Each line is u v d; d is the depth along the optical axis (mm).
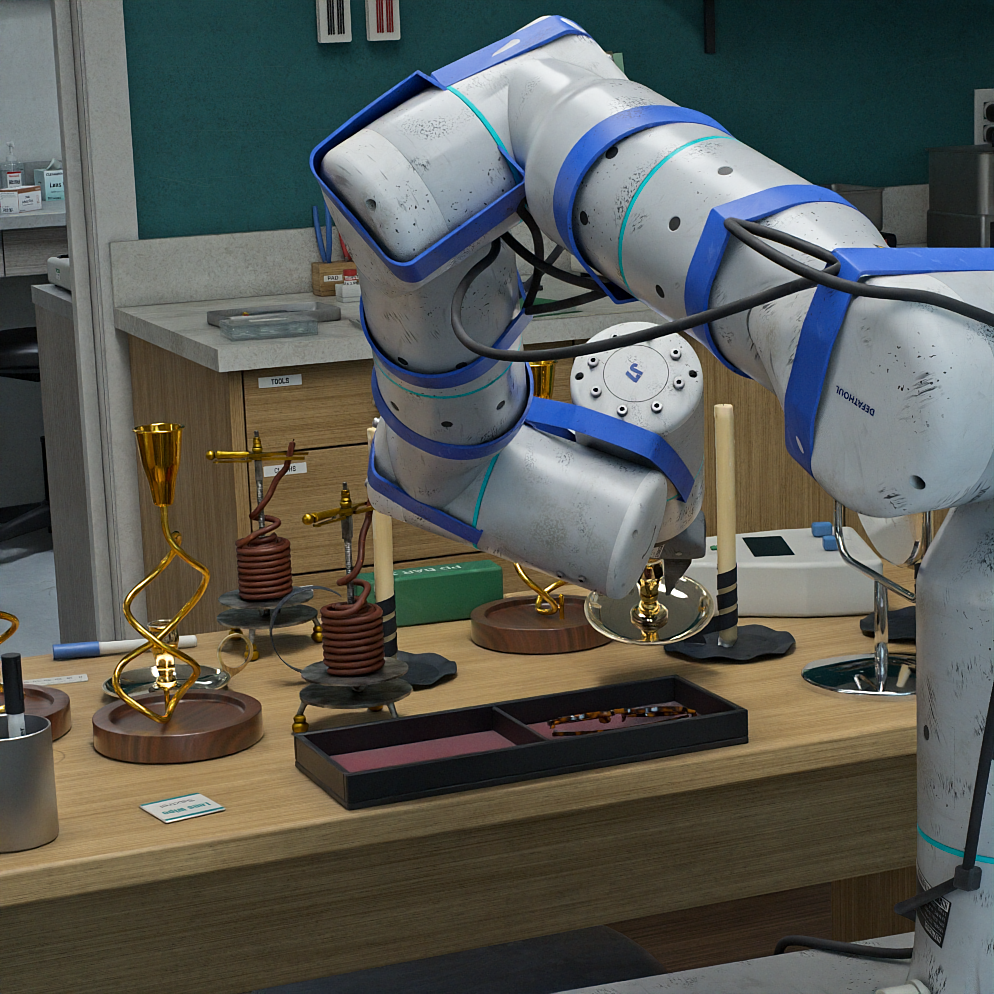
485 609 2316
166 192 3706
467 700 2097
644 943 3526
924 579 1257
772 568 2328
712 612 2109
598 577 1755
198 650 2302
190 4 3672
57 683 2201
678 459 1798
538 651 2235
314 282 3750
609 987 1403
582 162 1337
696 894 2140
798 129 4097
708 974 1416
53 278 4208
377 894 2023
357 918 2020
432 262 1439
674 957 3469
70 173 3686
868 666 2092
